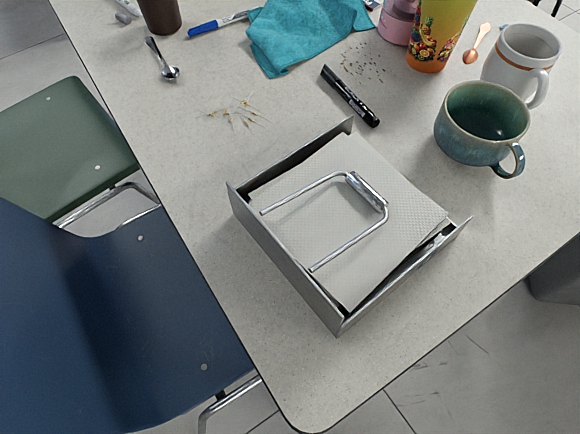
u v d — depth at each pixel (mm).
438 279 429
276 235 416
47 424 405
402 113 553
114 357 606
